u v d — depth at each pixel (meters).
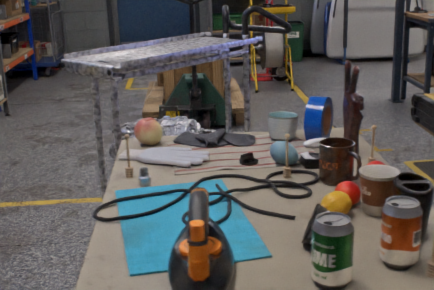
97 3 7.376
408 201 1.033
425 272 1.021
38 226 3.026
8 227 3.024
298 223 1.225
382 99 5.378
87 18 7.421
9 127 4.861
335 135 1.803
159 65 2.329
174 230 1.203
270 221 1.238
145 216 1.272
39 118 5.109
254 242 1.142
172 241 1.156
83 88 6.242
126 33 7.603
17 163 3.984
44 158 4.068
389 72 6.560
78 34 7.471
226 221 1.236
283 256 1.093
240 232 1.185
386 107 5.100
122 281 1.026
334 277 0.962
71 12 7.391
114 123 2.215
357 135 1.606
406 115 4.834
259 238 1.157
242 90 5.908
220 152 1.679
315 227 0.963
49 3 6.989
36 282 2.496
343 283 0.969
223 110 4.567
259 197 1.362
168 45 2.542
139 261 1.084
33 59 6.708
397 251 1.016
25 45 6.824
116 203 1.355
